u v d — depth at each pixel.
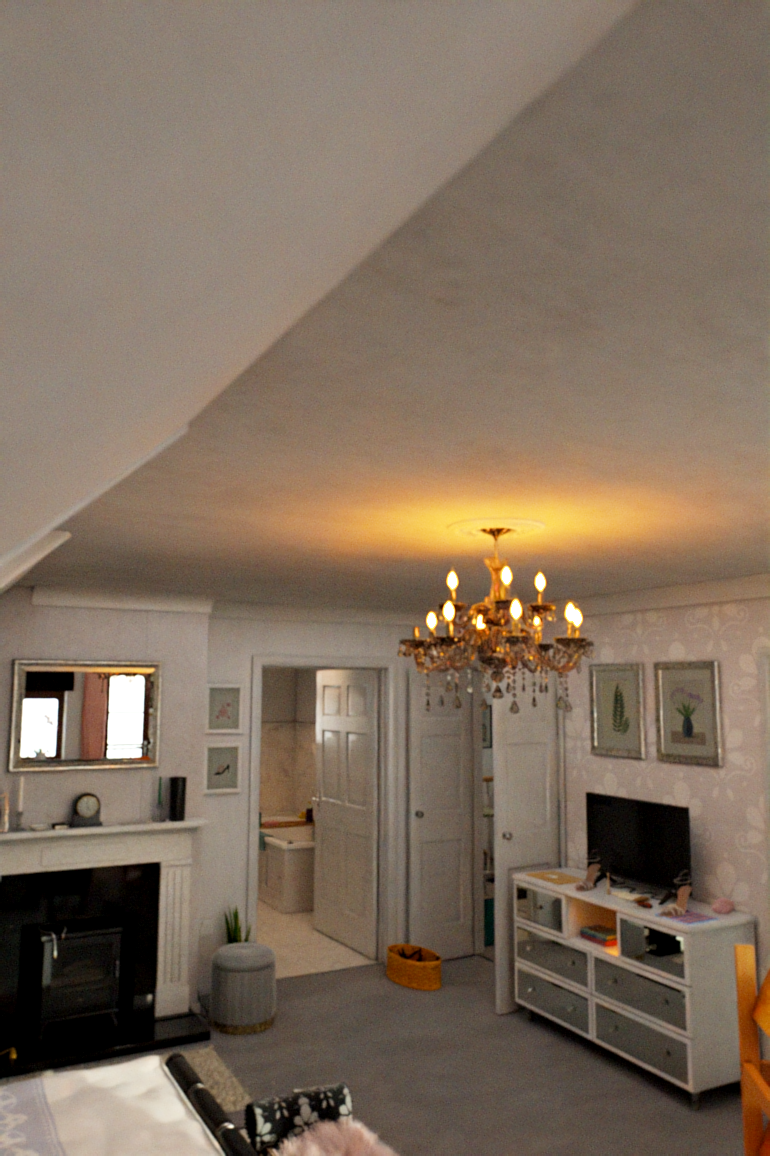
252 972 4.786
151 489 2.459
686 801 4.572
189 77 0.233
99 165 0.246
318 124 0.368
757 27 0.733
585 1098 4.028
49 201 0.245
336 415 1.782
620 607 5.067
